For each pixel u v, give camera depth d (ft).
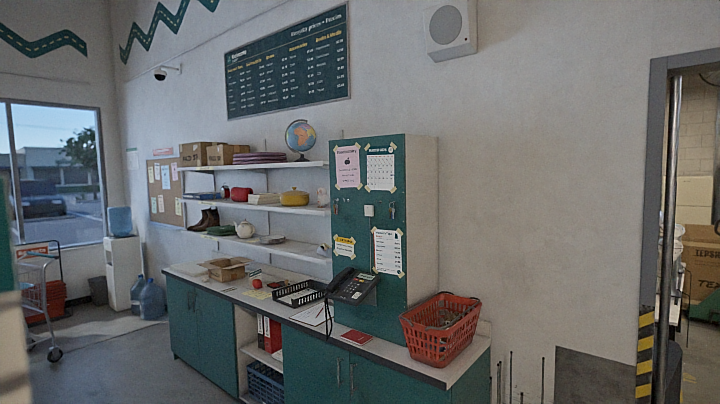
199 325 9.785
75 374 10.579
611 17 4.699
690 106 20.074
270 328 8.362
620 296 4.881
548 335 5.513
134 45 15.113
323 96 8.179
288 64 8.867
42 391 9.779
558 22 5.090
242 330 8.794
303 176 8.872
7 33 14.192
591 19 4.839
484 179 5.958
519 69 5.472
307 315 7.155
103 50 16.628
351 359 6.119
